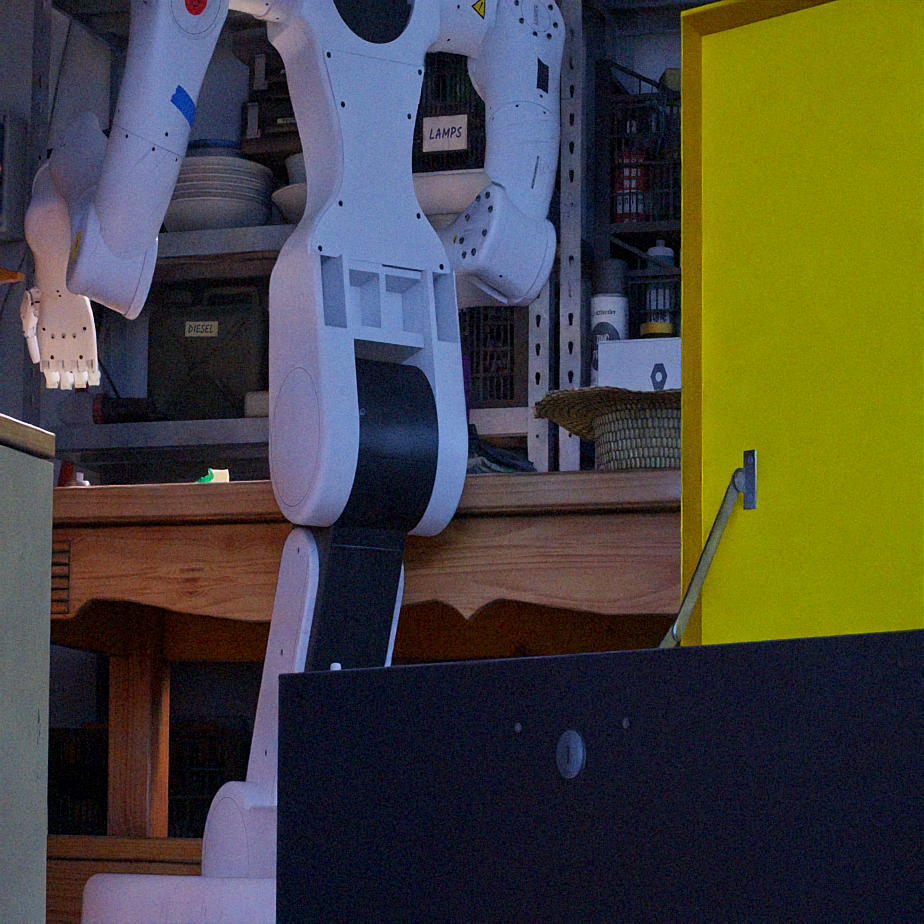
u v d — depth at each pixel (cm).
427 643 407.8
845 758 166.2
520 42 337.1
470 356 475.4
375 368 321.6
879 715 164.6
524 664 186.3
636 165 472.4
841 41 235.6
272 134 487.4
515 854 185.6
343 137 325.1
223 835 330.9
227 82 532.7
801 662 169.2
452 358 325.1
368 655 327.6
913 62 229.8
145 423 487.4
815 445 234.4
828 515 232.8
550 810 183.6
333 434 314.0
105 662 526.6
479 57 343.3
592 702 181.6
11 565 267.0
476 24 340.3
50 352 363.8
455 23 338.8
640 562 334.4
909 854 162.2
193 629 419.6
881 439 229.4
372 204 325.6
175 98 319.3
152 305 533.1
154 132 318.5
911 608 225.8
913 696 162.9
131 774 416.3
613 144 485.7
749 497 238.8
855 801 165.4
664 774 176.6
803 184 237.5
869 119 232.8
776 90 240.4
